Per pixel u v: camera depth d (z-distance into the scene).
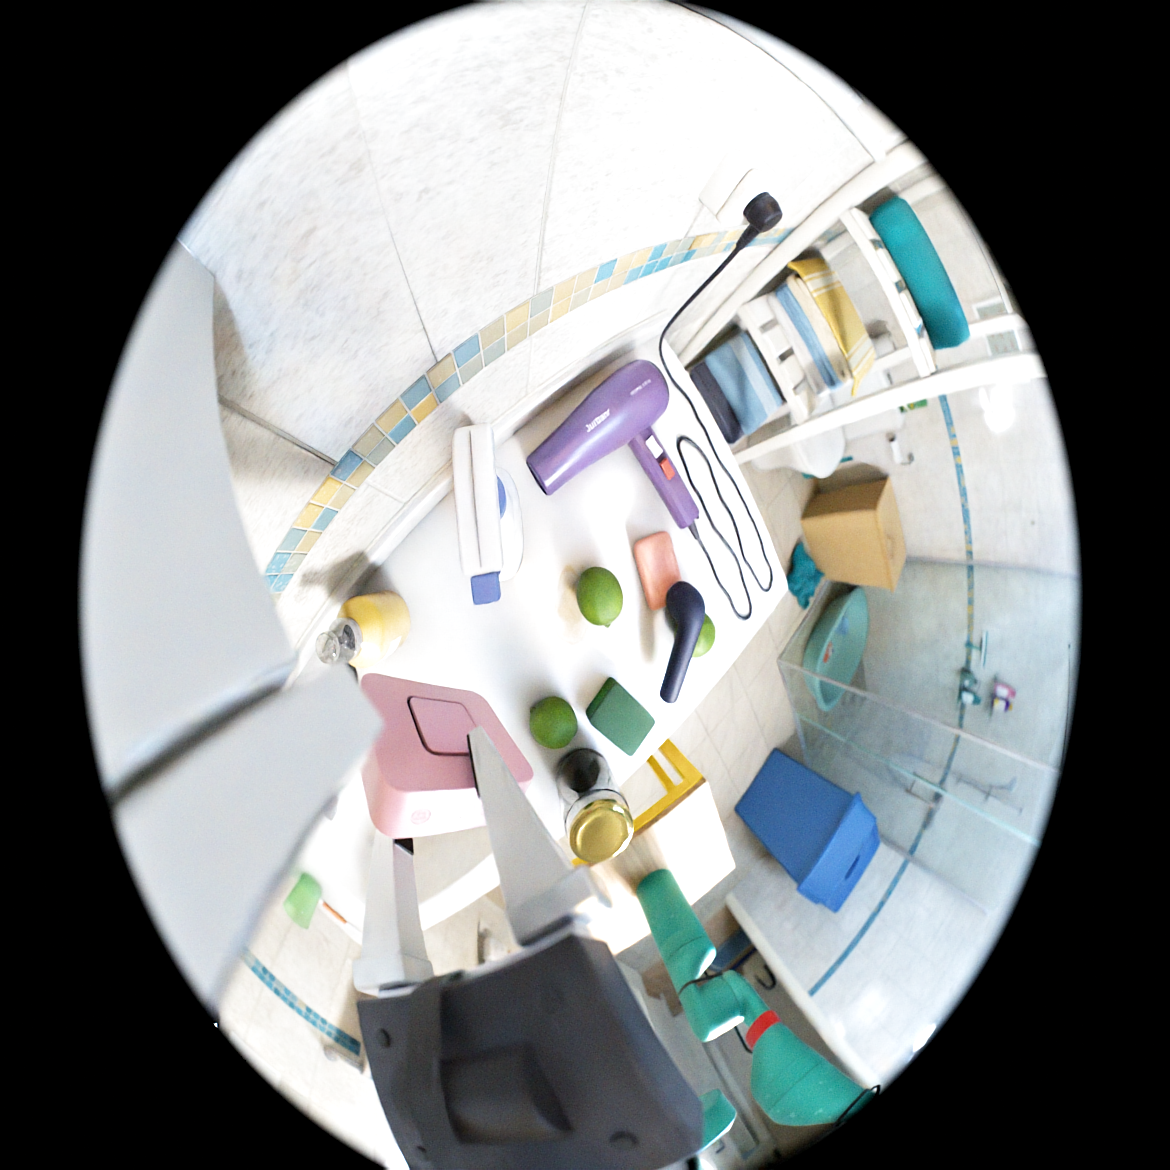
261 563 0.161
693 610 0.394
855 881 0.890
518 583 0.430
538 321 0.239
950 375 0.154
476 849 0.488
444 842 0.545
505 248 0.135
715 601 0.497
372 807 0.098
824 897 0.809
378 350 0.135
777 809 1.349
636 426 0.381
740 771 1.601
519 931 0.066
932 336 0.170
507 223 0.117
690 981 0.290
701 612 0.396
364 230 0.064
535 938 0.065
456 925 1.018
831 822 1.018
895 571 1.061
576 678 0.458
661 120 0.069
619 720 0.443
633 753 0.452
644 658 0.478
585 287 0.231
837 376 0.435
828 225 0.201
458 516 0.158
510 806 0.102
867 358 0.401
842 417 0.429
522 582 0.431
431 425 0.259
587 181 0.111
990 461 0.359
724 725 1.537
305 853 0.372
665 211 0.168
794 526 1.549
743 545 0.502
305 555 0.221
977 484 0.485
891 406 0.308
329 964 0.397
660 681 0.487
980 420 0.343
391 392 0.177
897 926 0.577
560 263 0.180
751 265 0.369
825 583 1.640
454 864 0.487
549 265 0.176
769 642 1.561
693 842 0.541
